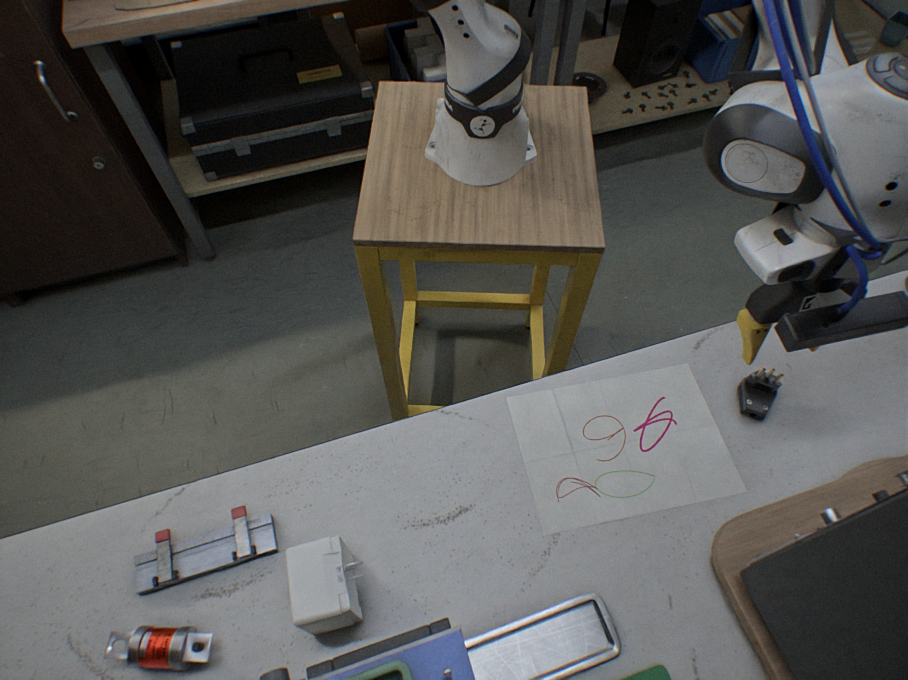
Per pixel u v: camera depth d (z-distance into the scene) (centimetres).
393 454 74.4
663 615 64.9
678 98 213.0
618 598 65.8
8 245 161.2
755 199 206.4
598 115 208.1
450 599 65.7
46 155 144.0
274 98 163.6
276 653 62.9
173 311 181.4
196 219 176.8
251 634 63.8
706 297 184.7
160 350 174.3
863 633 46.4
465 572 67.1
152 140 151.5
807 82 41.7
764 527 66.5
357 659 50.5
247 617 64.7
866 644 46.4
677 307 182.7
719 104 213.0
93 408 164.6
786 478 72.9
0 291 172.9
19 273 169.8
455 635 50.4
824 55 54.9
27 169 145.4
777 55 40.7
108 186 156.1
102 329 178.0
